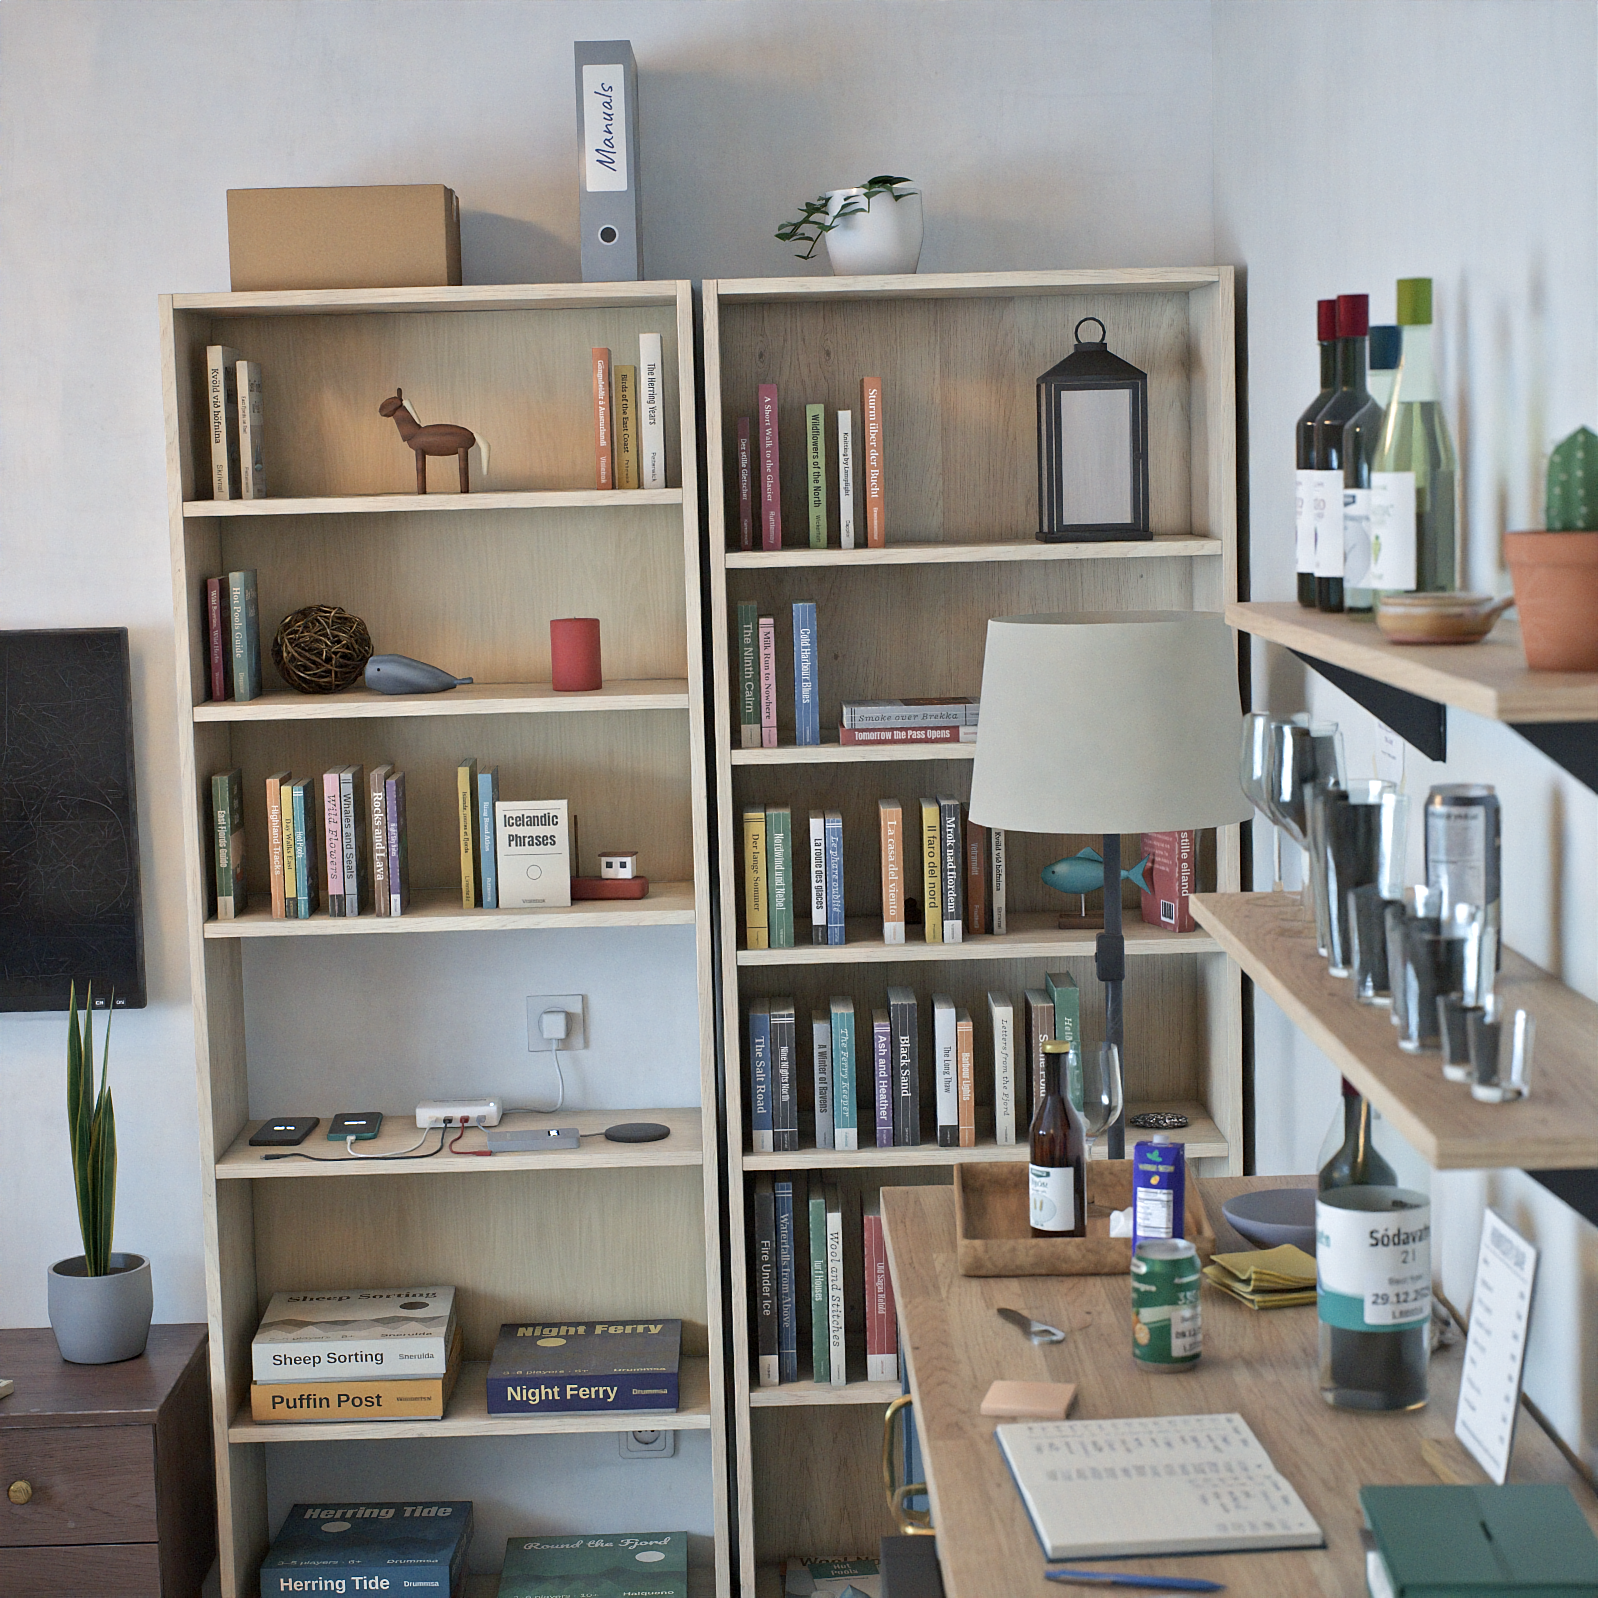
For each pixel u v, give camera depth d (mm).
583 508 4476
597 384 4242
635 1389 4339
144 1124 4593
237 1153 4352
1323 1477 2580
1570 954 2605
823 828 4277
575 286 4153
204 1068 4267
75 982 4496
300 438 4459
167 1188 4604
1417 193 3112
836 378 4459
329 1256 4598
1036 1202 3297
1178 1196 3100
